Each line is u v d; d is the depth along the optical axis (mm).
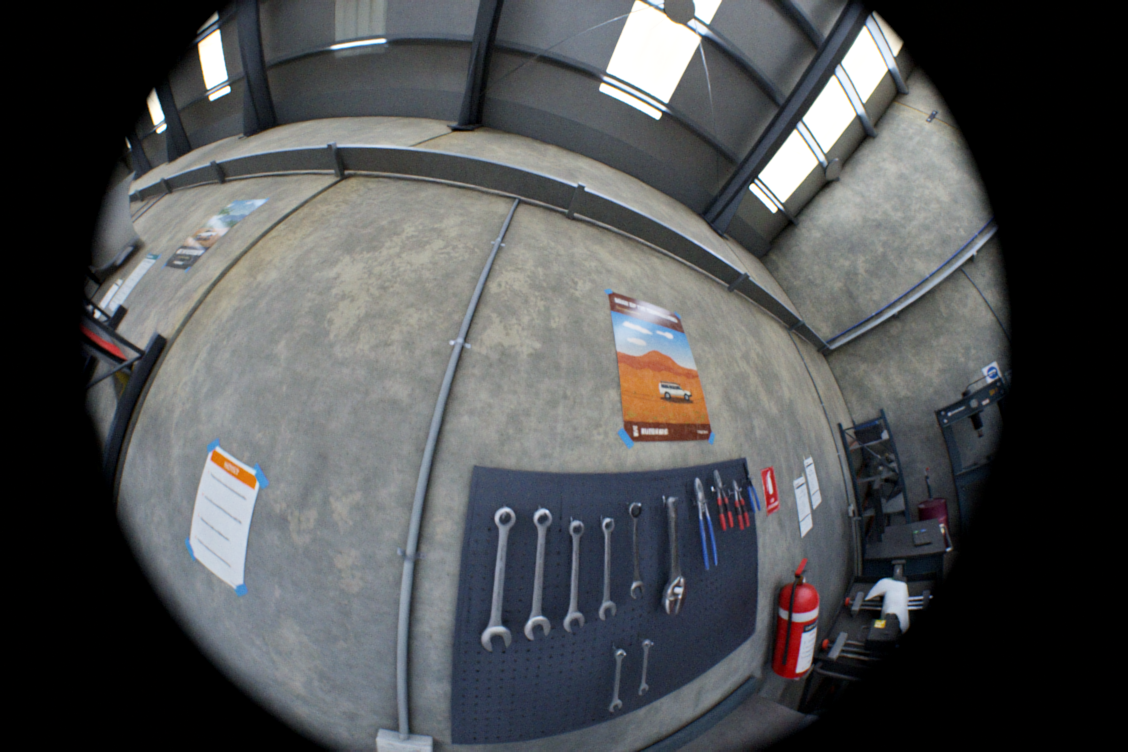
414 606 211
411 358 469
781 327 1595
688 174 2662
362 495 291
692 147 2291
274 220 520
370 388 401
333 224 606
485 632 187
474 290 633
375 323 480
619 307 793
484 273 653
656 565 341
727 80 1338
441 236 725
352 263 547
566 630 234
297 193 641
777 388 941
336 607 151
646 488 444
